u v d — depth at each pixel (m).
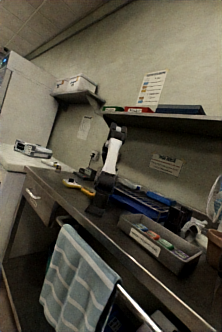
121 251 0.440
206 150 0.930
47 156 1.684
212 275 0.457
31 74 1.907
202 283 0.406
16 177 1.098
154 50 1.328
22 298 0.896
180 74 1.129
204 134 0.937
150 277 0.375
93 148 1.632
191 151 0.985
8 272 1.024
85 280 0.427
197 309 0.317
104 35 1.875
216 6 1.045
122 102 1.470
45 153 1.636
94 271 0.410
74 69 2.229
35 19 2.698
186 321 0.313
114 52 1.687
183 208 0.744
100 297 0.380
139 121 1.116
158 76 1.251
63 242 0.522
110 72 1.671
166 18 1.304
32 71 1.906
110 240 0.473
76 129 1.913
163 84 1.207
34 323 0.799
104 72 1.742
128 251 0.441
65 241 0.517
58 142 2.156
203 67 1.030
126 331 0.804
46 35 3.040
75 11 2.269
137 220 0.647
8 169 1.050
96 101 1.635
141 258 0.428
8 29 3.248
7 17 2.882
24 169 1.041
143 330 0.675
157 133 1.167
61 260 0.515
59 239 0.532
